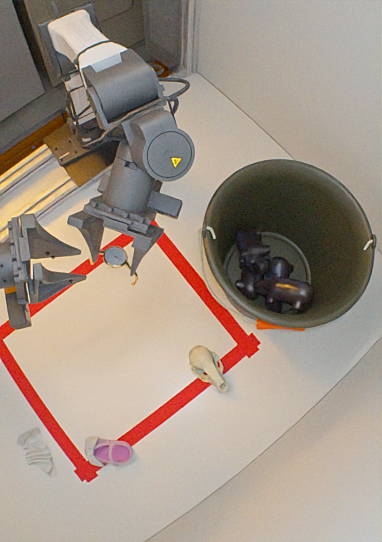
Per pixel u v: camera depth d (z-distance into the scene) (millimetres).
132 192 462
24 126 2026
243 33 814
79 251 547
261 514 491
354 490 367
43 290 498
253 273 849
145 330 866
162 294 891
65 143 942
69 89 674
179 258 917
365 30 548
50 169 983
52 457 775
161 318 875
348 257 738
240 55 884
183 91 427
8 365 832
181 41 971
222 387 802
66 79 606
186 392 828
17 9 1624
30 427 793
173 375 839
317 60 697
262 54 818
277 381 839
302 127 890
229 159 1000
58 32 477
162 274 905
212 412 817
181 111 1045
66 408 810
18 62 1745
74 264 907
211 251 672
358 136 752
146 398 823
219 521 575
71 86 645
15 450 775
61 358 842
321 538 323
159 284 898
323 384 837
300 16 643
